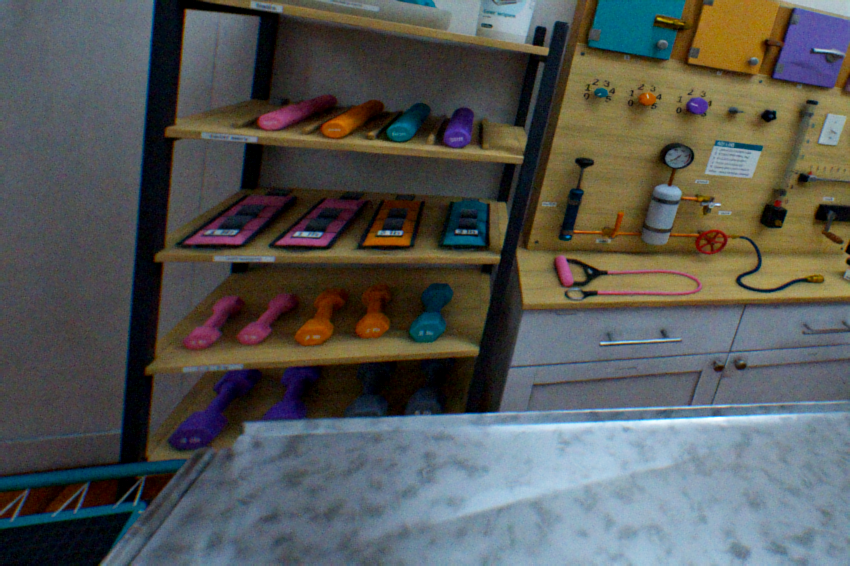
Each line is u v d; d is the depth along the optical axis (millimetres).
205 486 406
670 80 1181
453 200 1175
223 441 882
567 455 497
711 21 1157
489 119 1199
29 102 917
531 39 1179
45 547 656
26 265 982
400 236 879
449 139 842
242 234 807
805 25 1243
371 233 884
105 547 670
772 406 605
